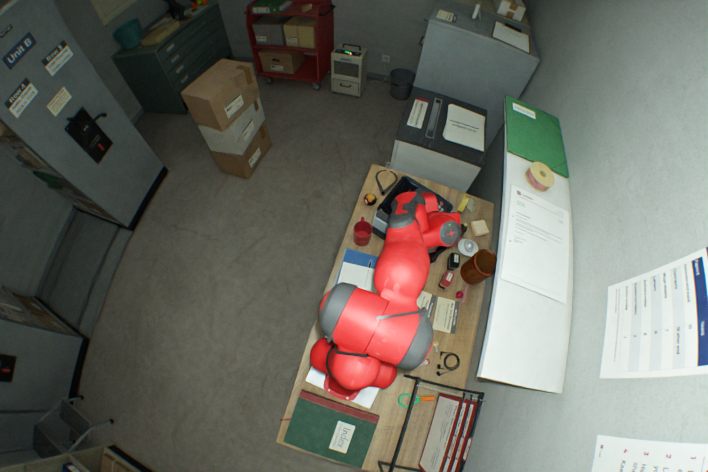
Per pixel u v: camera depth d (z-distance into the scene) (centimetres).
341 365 51.9
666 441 24.7
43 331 119.5
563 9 81.0
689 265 29.7
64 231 192.8
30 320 118.5
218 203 214.8
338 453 98.7
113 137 145.3
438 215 81.0
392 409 108.6
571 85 78.2
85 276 185.4
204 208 212.7
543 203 71.8
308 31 196.9
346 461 97.9
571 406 51.6
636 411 33.5
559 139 81.3
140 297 186.1
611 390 41.7
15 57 45.9
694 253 28.9
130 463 139.0
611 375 42.1
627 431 33.6
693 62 23.6
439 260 129.5
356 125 248.8
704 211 26.9
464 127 133.5
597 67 60.8
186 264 197.3
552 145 79.7
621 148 51.7
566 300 63.6
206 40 215.7
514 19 121.5
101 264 190.2
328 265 205.1
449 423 86.9
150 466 147.6
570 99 79.0
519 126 80.6
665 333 32.4
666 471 21.8
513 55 109.5
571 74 78.0
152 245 199.7
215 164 226.7
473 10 118.1
